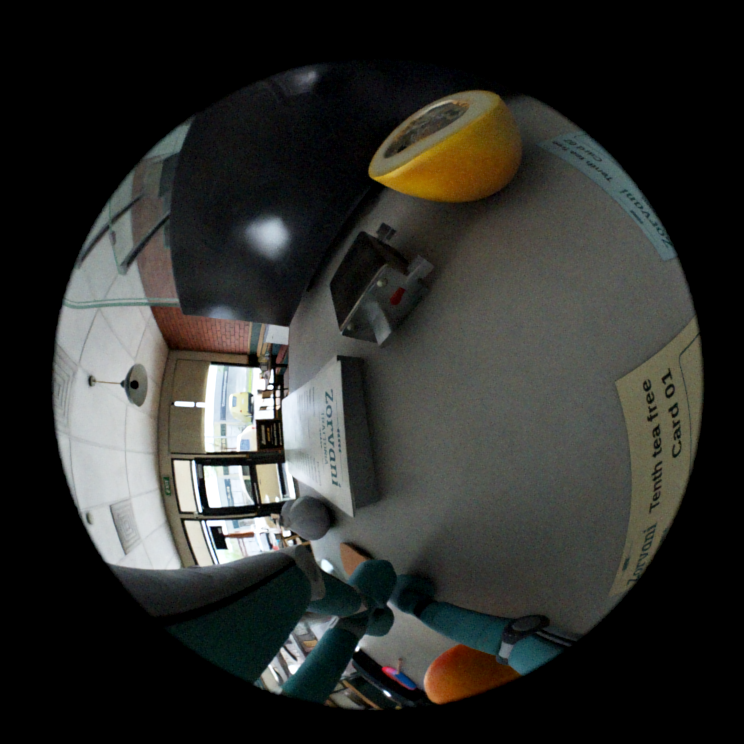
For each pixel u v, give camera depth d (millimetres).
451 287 77
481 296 65
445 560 66
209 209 77
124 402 919
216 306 191
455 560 62
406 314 97
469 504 64
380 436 112
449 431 76
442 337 81
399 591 61
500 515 52
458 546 63
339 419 114
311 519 147
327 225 142
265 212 108
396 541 94
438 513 75
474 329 69
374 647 93
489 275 62
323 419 134
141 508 775
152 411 1685
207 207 74
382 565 68
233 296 188
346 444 107
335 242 201
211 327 2320
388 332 85
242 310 217
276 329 1987
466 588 52
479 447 64
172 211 53
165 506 1430
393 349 107
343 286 98
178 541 1284
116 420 719
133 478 833
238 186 73
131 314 896
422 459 86
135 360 1158
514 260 52
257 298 207
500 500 54
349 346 148
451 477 73
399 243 105
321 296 215
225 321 2326
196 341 2458
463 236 69
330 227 145
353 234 162
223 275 153
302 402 180
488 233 59
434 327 85
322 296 212
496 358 61
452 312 77
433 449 82
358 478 106
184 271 120
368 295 80
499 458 57
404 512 92
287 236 141
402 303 90
